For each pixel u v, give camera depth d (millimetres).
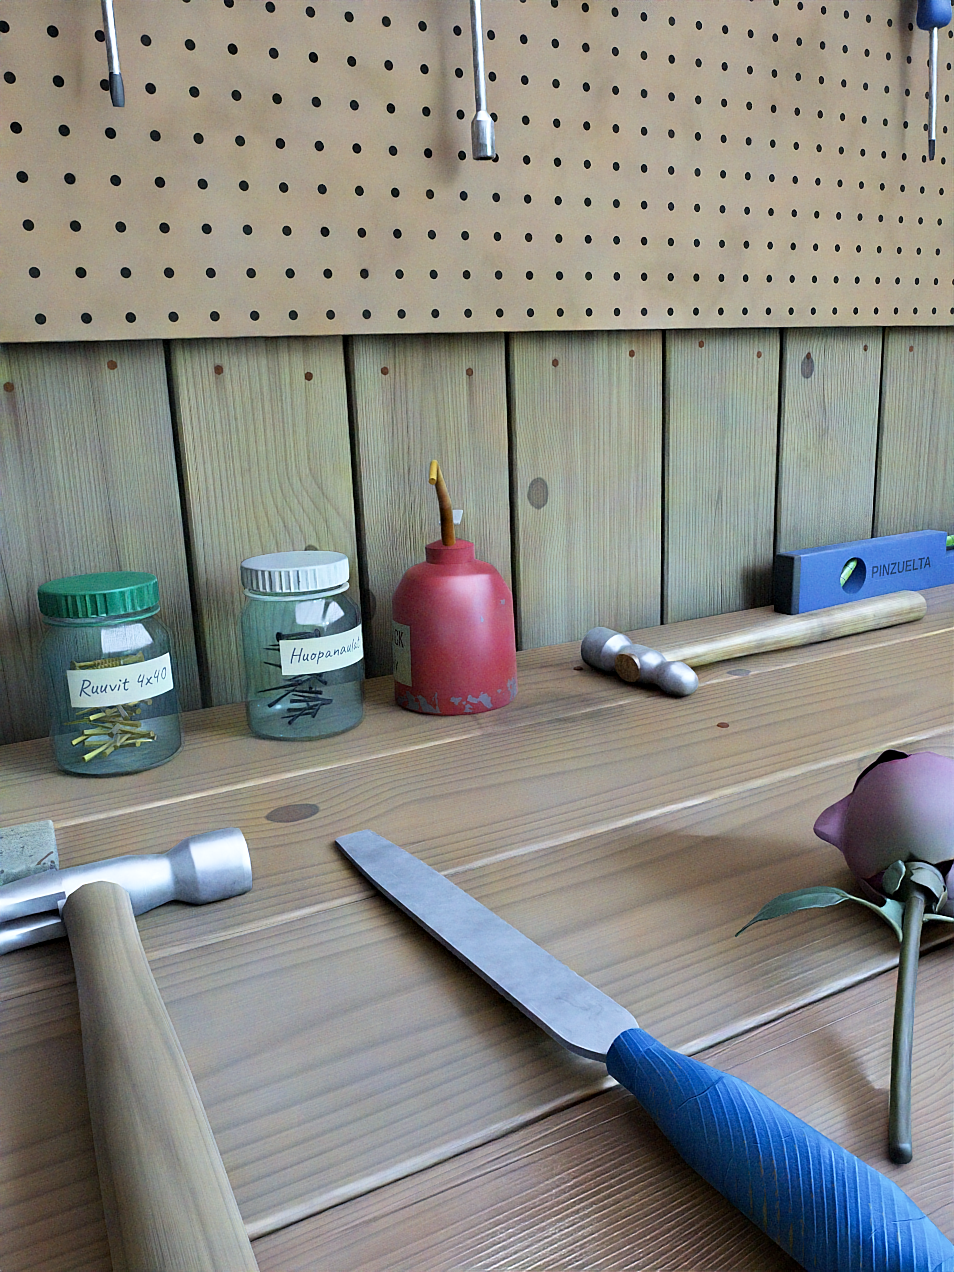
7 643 647
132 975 350
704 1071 287
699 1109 274
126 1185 256
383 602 766
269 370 690
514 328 745
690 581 903
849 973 374
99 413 645
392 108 670
